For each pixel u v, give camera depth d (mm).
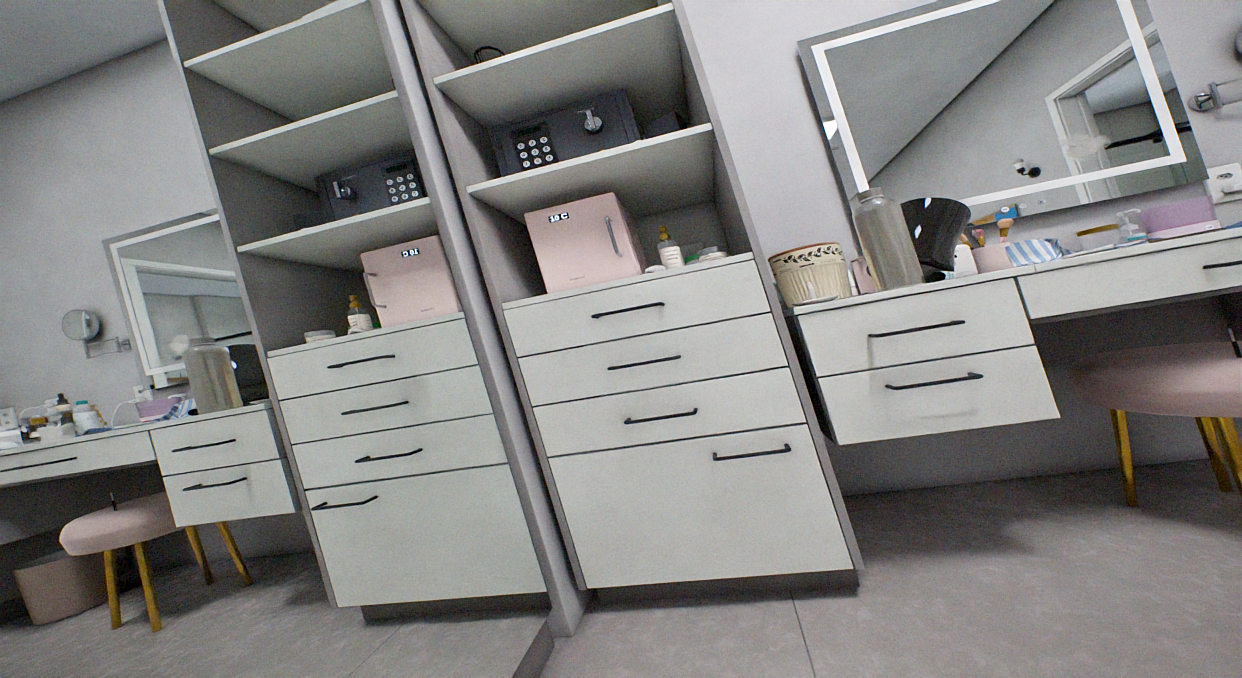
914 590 783
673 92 1076
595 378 843
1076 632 632
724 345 798
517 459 831
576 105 967
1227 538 775
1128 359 861
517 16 1026
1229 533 787
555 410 859
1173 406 750
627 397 833
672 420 819
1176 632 603
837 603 785
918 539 944
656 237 1272
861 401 759
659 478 826
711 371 803
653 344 821
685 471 817
